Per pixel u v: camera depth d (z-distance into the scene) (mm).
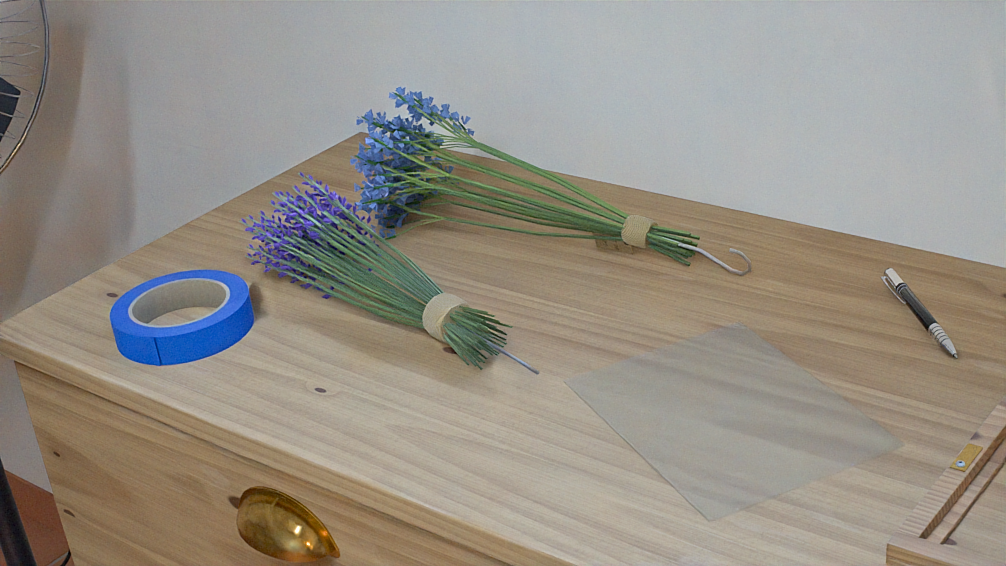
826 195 1238
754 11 1205
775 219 1273
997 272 1151
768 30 1205
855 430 984
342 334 1173
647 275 1207
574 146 1388
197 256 1328
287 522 1066
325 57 1547
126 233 1928
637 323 1140
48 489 2407
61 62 1855
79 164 1929
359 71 1524
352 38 1510
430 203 1331
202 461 1132
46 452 1296
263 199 1425
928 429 975
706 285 1182
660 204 1323
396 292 1151
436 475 989
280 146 1655
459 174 1429
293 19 1553
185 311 1236
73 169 1943
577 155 1391
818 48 1183
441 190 1297
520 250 1271
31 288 2152
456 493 969
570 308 1172
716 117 1274
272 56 1598
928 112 1146
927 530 865
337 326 1186
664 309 1155
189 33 1670
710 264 1213
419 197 1365
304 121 1612
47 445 1288
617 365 1089
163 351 1153
